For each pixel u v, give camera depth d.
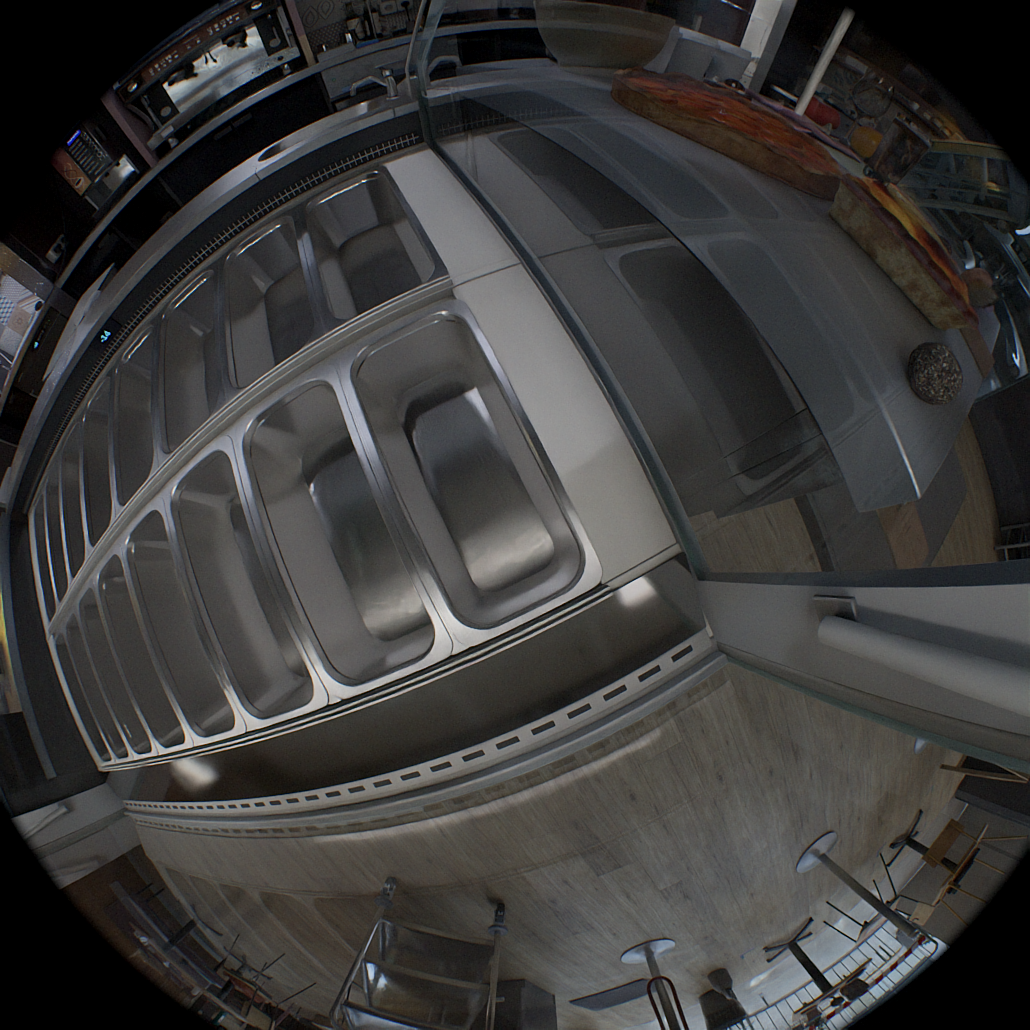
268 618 0.423
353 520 0.440
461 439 0.453
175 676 0.313
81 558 0.318
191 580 0.311
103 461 0.351
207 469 0.336
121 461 0.319
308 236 0.337
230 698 0.301
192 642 0.377
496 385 0.356
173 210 0.668
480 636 0.325
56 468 0.290
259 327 0.420
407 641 0.414
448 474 0.450
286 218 0.342
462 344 0.396
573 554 0.372
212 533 0.379
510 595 0.415
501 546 0.449
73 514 0.312
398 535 0.326
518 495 0.453
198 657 0.375
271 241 0.369
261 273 0.414
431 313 0.339
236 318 0.355
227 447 0.318
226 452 0.318
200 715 0.322
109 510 0.355
